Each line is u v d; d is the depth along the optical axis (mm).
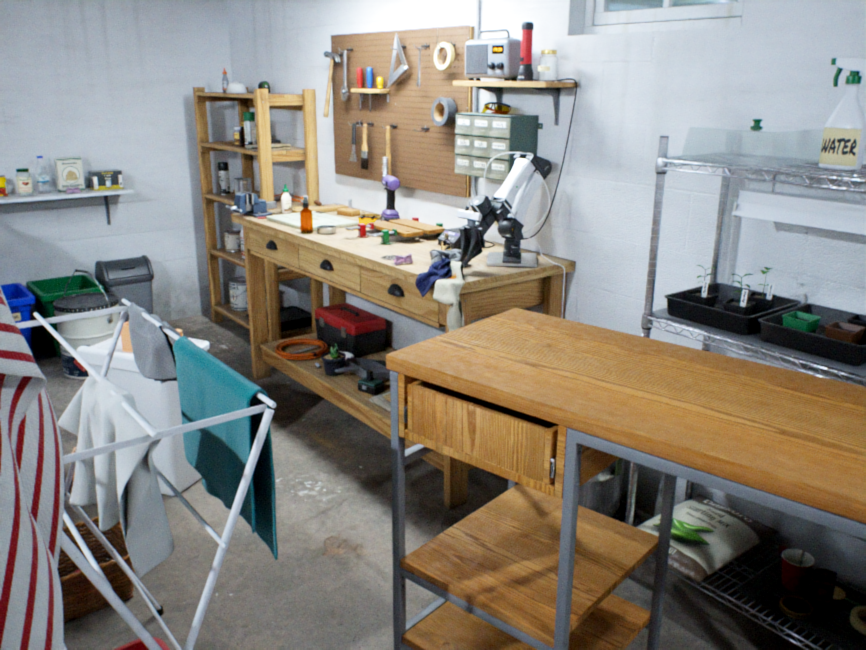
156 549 1550
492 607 1699
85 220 4805
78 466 1581
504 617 1680
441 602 2057
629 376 1617
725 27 2464
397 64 3662
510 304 2973
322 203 4504
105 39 4630
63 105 4579
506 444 1562
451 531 1983
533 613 1680
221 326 5167
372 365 3901
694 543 2395
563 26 2871
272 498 1542
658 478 2895
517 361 1699
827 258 2255
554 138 3002
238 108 5006
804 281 2321
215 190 5265
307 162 4423
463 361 1697
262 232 3853
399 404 1745
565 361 1701
